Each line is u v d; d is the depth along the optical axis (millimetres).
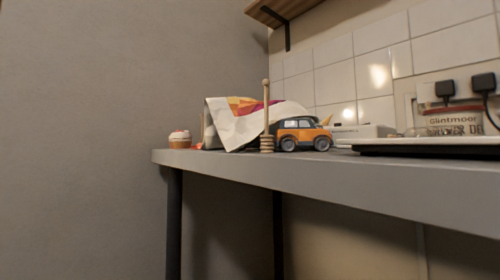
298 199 817
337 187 165
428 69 530
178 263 518
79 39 495
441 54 512
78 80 487
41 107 441
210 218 700
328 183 171
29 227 415
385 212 139
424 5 543
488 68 456
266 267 864
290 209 844
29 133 426
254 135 299
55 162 449
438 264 500
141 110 578
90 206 484
